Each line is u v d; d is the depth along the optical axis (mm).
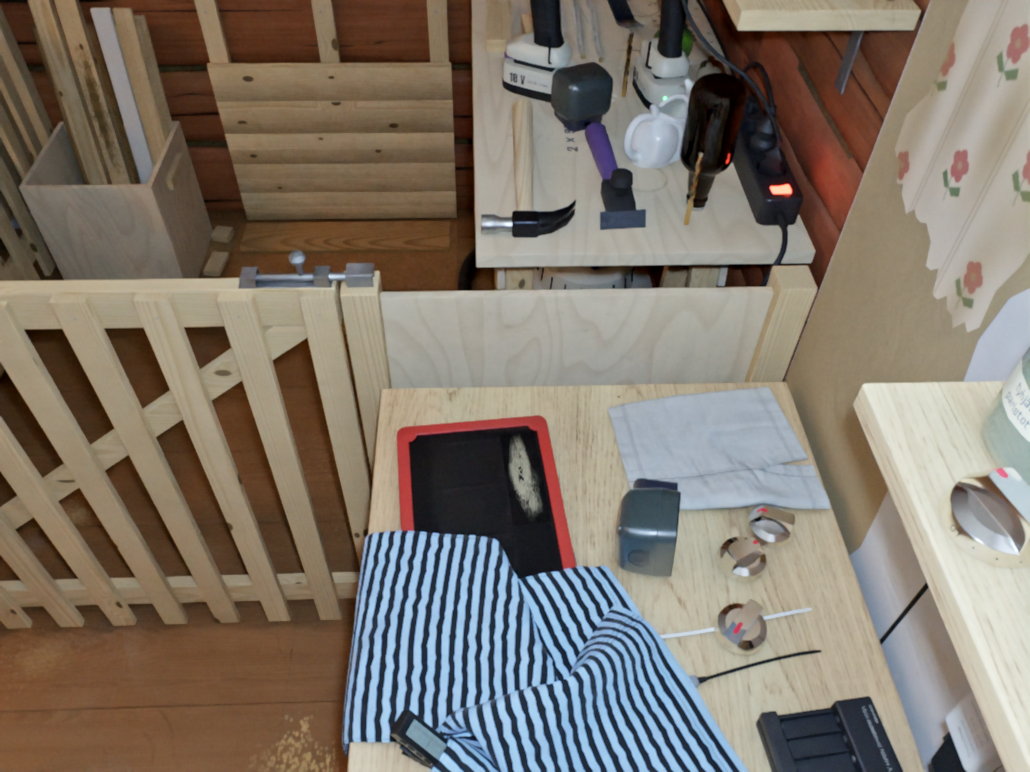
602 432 1007
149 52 2031
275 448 1193
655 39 1312
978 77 684
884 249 847
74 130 2131
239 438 1933
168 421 1166
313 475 1866
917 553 435
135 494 1824
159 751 1461
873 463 879
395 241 2418
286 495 1279
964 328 710
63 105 2089
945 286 737
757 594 865
